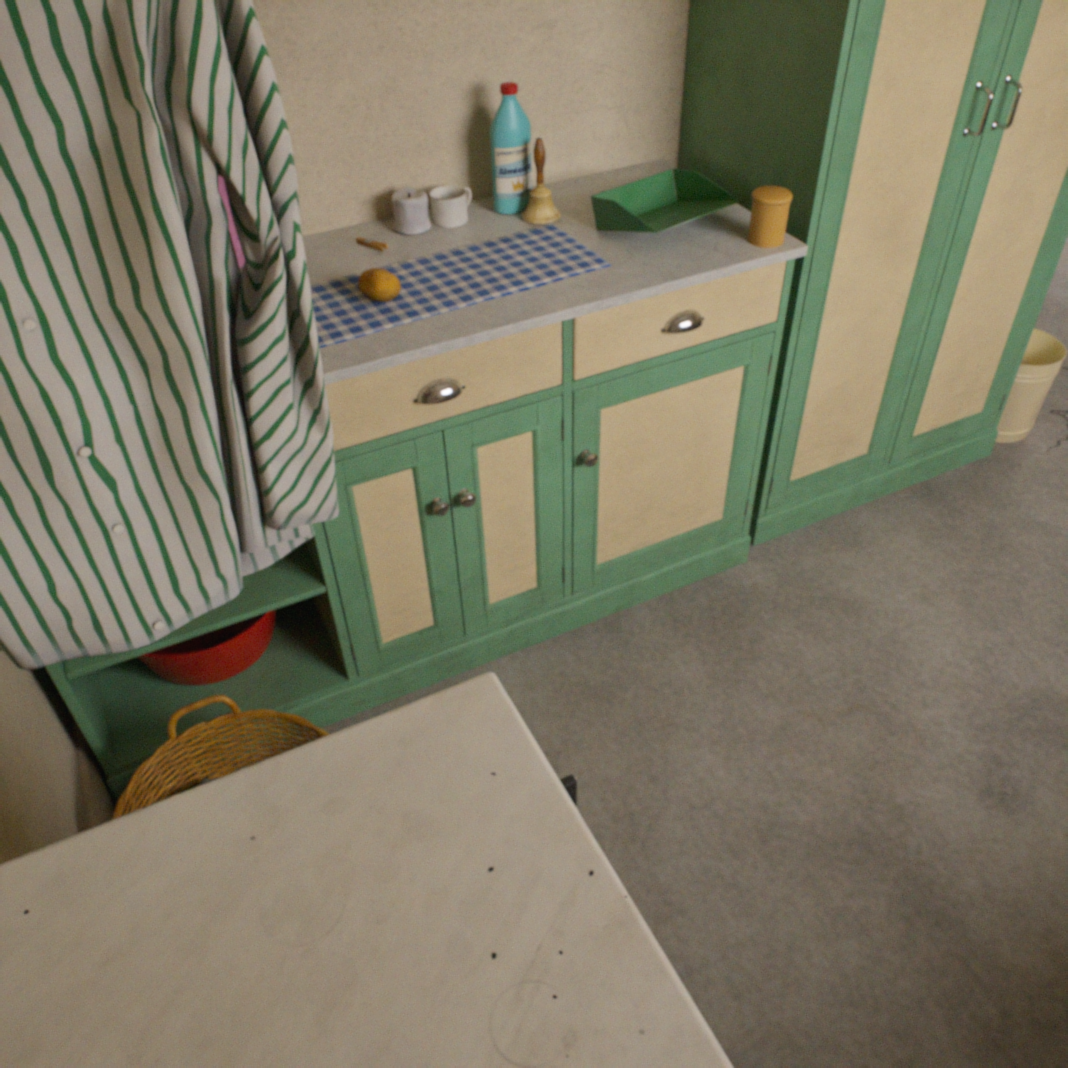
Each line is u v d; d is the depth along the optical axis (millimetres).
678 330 1813
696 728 2039
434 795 802
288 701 1980
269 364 885
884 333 2209
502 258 1833
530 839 769
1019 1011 1590
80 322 818
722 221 1944
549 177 2114
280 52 1718
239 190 776
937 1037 1562
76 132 731
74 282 801
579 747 2009
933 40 1765
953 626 2244
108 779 1872
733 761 1974
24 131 707
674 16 2020
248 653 1999
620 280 1758
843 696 2095
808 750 1991
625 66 2038
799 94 1807
